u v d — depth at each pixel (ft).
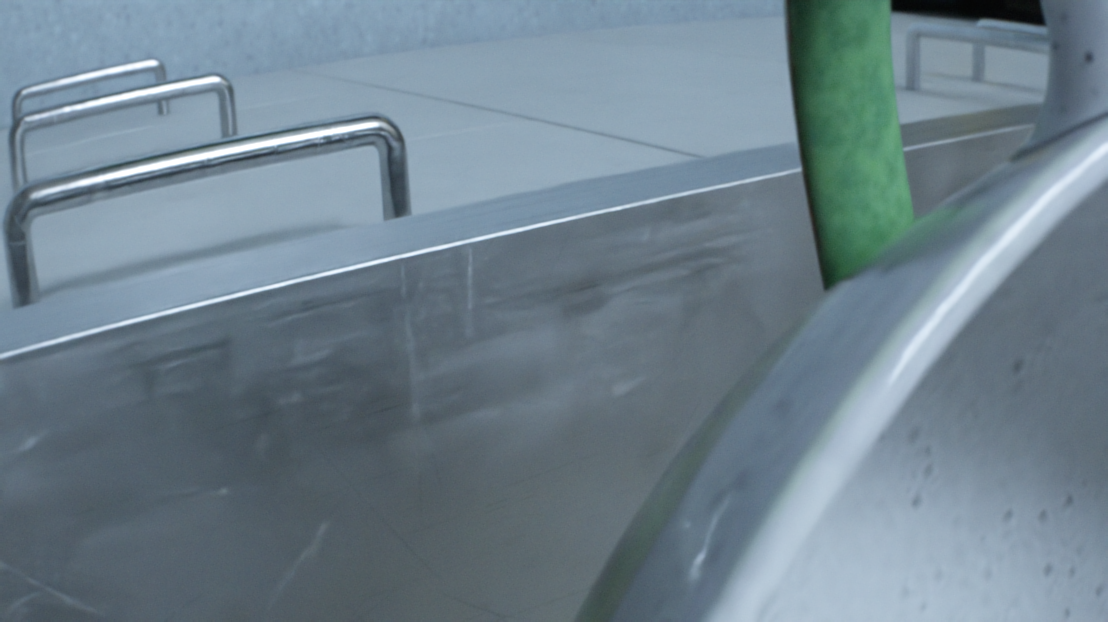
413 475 0.797
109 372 0.642
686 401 0.945
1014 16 4.777
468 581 0.849
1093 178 0.245
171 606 0.700
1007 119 1.223
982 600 0.529
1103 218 0.414
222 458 0.703
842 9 0.433
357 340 0.746
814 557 0.493
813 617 0.498
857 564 0.505
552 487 0.878
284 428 0.727
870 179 0.464
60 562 0.643
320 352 0.731
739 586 0.214
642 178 0.948
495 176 1.416
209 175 0.948
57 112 1.549
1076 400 0.519
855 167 0.461
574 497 0.895
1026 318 0.479
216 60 3.390
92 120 2.521
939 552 0.521
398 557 0.805
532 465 0.861
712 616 0.214
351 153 1.659
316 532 0.759
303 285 0.713
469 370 0.806
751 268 0.956
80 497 0.645
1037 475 0.532
